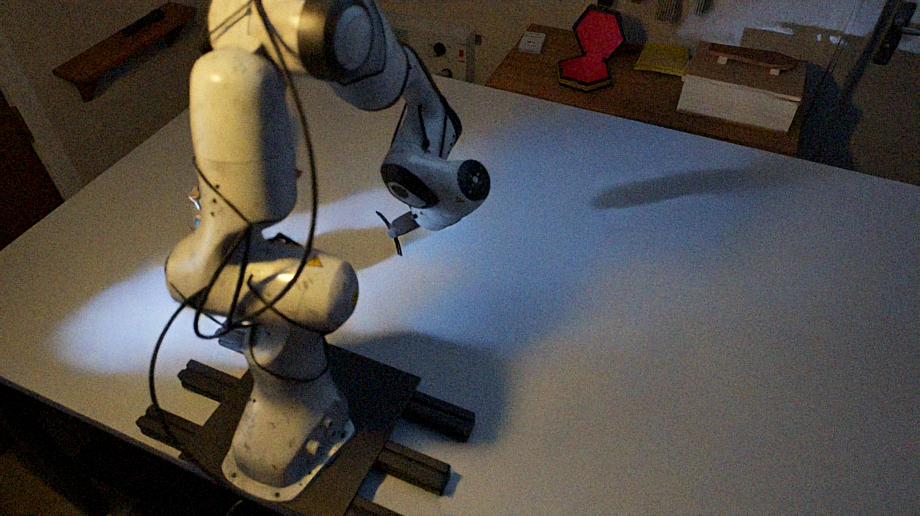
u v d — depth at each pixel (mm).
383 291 1365
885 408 1173
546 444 1122
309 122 1794
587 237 1479
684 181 1619
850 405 1177
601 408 1172
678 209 1546
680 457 1106
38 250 1447
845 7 1870
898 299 1352
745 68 1815
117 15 2066
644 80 2014
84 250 1447
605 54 2033
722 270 1408
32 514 1936
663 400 1183
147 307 1333
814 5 1899
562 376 1219
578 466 1094
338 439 1066
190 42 2378
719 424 1150
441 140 1101
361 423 1097
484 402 1180
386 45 857
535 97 1968
